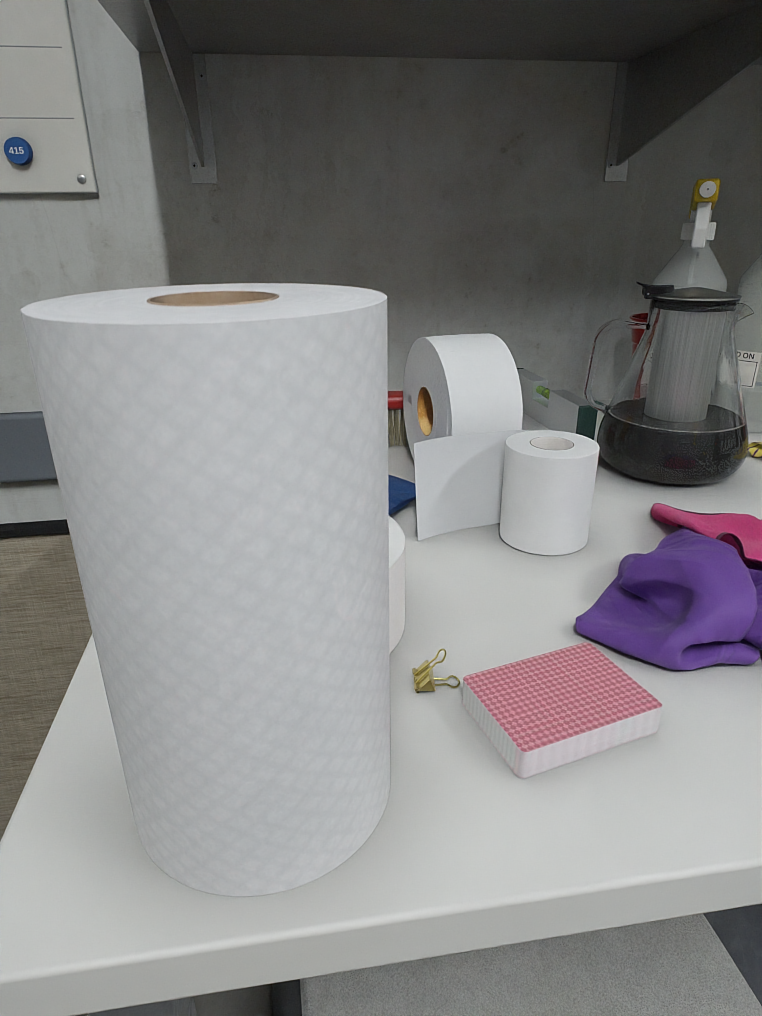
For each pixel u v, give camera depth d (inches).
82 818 12.07
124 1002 10.11
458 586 19.54
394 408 31.20
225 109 31.51
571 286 37.37
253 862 10.32
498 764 13.15
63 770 13.14
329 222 34.17
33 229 32.32
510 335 37.98
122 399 7.38
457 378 23.97
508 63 32.50
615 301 38.09
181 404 7.34
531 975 32.69
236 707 9.08
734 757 13.25
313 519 8.43
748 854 11.23
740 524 22.64
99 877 10.98
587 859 11.18
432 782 12.75
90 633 39.66
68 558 37.55
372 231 34.65
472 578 19.97
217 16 24.97
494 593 19.15
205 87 30.90
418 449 21.70
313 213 33.89
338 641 9.43
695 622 15.41
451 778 12.83
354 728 10.32
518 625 17.63
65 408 7.84
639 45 29.96
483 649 16.67
